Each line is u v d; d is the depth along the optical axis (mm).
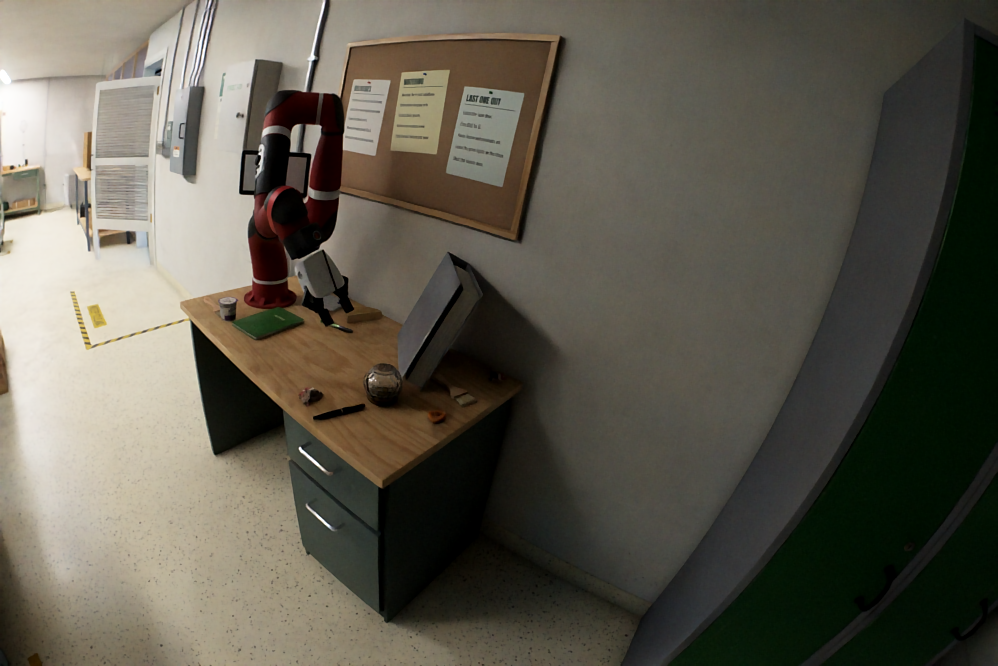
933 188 368
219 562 1120
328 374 1105
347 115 1403
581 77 979
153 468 1357
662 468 1140
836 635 527
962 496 379
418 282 1428
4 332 1611
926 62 378
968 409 367
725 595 648
